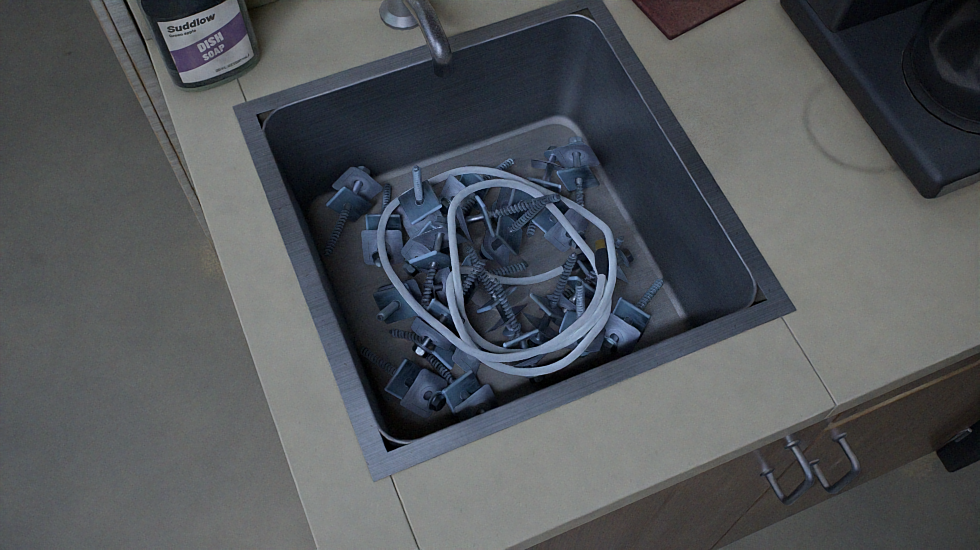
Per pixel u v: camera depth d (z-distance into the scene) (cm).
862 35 91.4
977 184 88.7
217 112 91.4
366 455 76.2
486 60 97.8
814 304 82.9
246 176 88.2
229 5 85.5
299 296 82.7
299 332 81.1
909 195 88.1
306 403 78.3
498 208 100.6
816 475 113.5
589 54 100.2
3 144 197.9
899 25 92.0
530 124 108.7
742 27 96.9
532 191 98.1
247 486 166.2
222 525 163.2
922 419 121.3
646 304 97.4
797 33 96.7
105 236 188.3
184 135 90.1
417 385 90.6
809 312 82.6
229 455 168.7
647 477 75.8
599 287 91.4
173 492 165.6
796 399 78.9
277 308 82.1
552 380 95.1
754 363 80.4
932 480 168.2
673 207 93.6
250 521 163.5
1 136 198.8
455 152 107.1
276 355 80.2
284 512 164.3
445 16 97.1
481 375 95.2
